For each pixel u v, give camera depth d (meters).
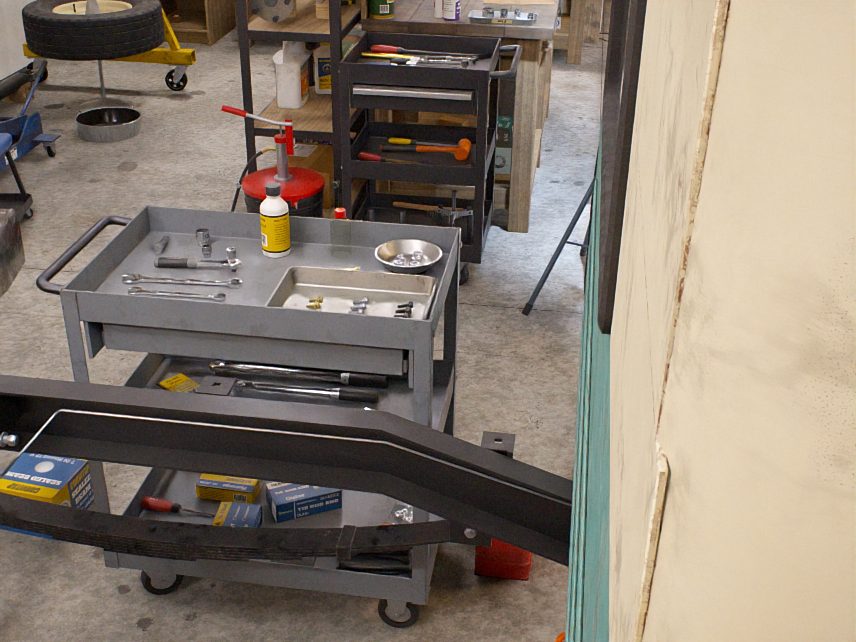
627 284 0.715
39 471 2.827
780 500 0.357
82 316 2.189
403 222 4.027
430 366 2.111
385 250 2.432
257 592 2.632
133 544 2.197
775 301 0.342
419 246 2.453
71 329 2.204
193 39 7.347
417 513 2.288
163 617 2.553
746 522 0.371
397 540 2.099
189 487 2.772
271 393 2.610
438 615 2.569
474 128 4.213
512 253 4.389
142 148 5.464
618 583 0.565
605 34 7.697
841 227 0.317
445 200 4.375
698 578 0.396
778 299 0.341
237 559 2.172
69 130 5.703
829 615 0.362
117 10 5.928
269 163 5.289
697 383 0.381
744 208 0.344
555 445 3.195
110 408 2.023
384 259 2.416
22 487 2.766
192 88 6.408
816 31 0.310
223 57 7.037
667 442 0.414
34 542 2.786
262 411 1.926
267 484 2.696
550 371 3.570
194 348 2.225
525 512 1.985
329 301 2.273
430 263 2.348
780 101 0.325
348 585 2.419
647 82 0.680
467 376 3.536
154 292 2.291
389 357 2.161
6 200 4.643
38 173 5.137
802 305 0.334
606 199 1.161
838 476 0.344
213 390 1.987
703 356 0.375
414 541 2.084
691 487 0.389
